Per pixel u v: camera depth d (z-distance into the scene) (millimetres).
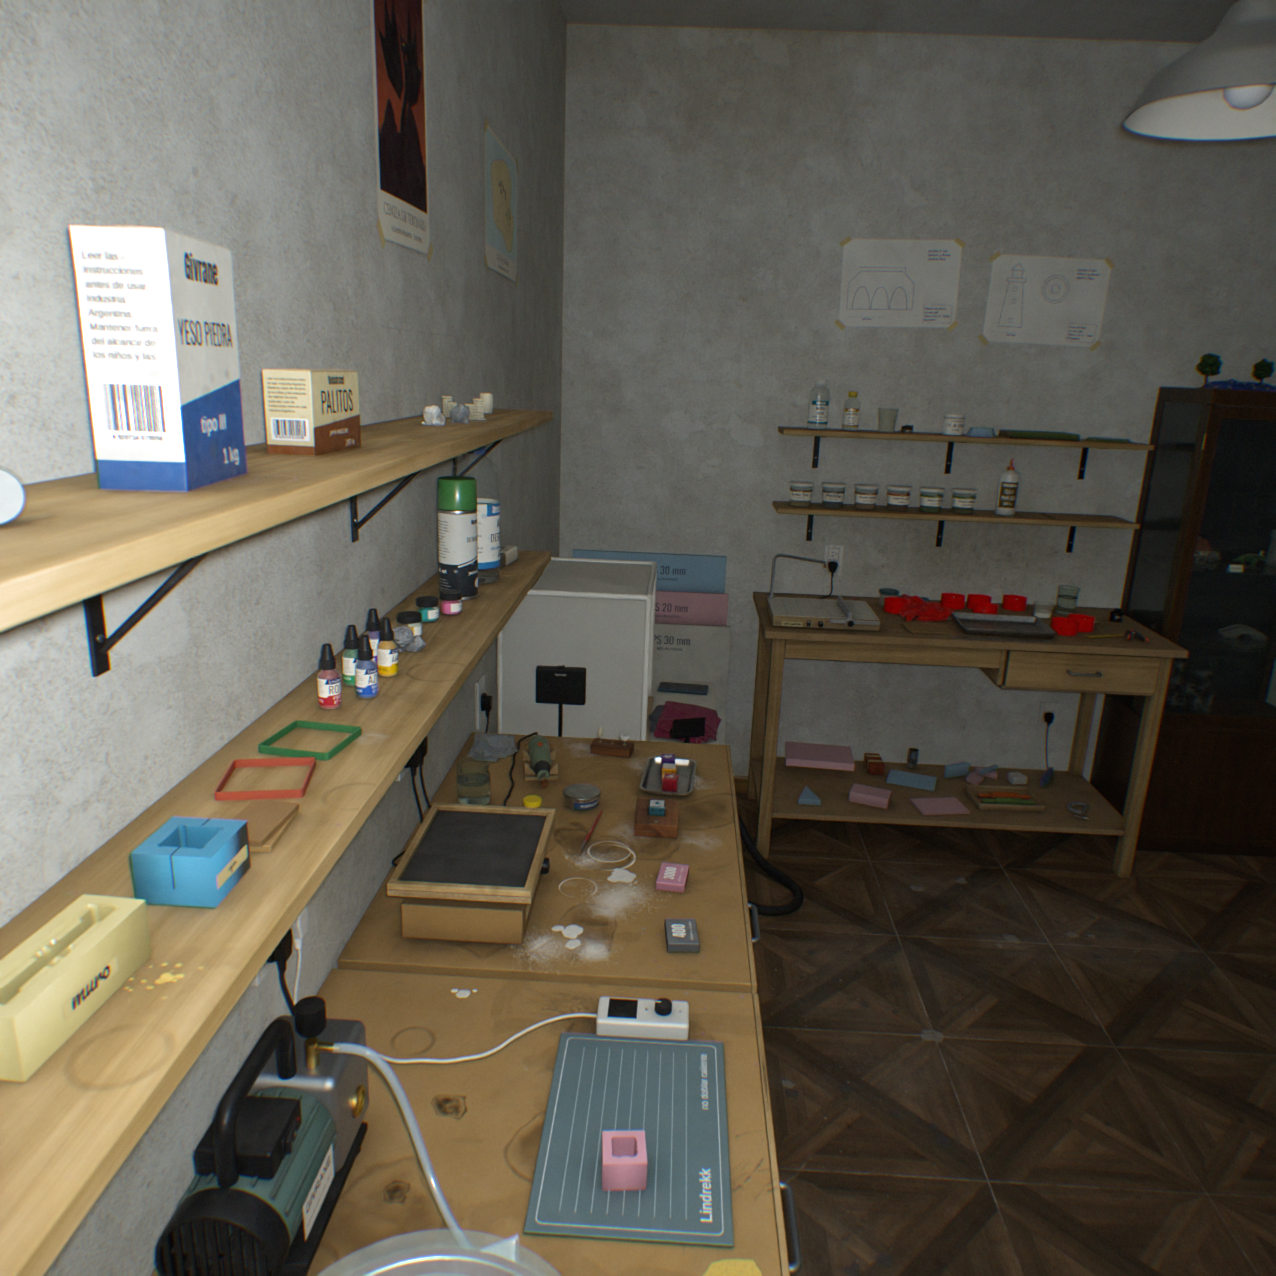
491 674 2479
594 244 3462
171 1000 603
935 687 3861
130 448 654
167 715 890
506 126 2330
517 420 1627
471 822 1588
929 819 3422
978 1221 2002
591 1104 1119
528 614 2386
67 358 721
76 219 723
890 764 3894
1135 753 3339
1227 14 1337
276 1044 907
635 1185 1002
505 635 2403
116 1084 532
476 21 1970
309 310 1178
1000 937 3033
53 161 693
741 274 3469
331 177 1227
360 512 1402
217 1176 827
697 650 3737
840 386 3560
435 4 1662
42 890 721
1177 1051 2540
